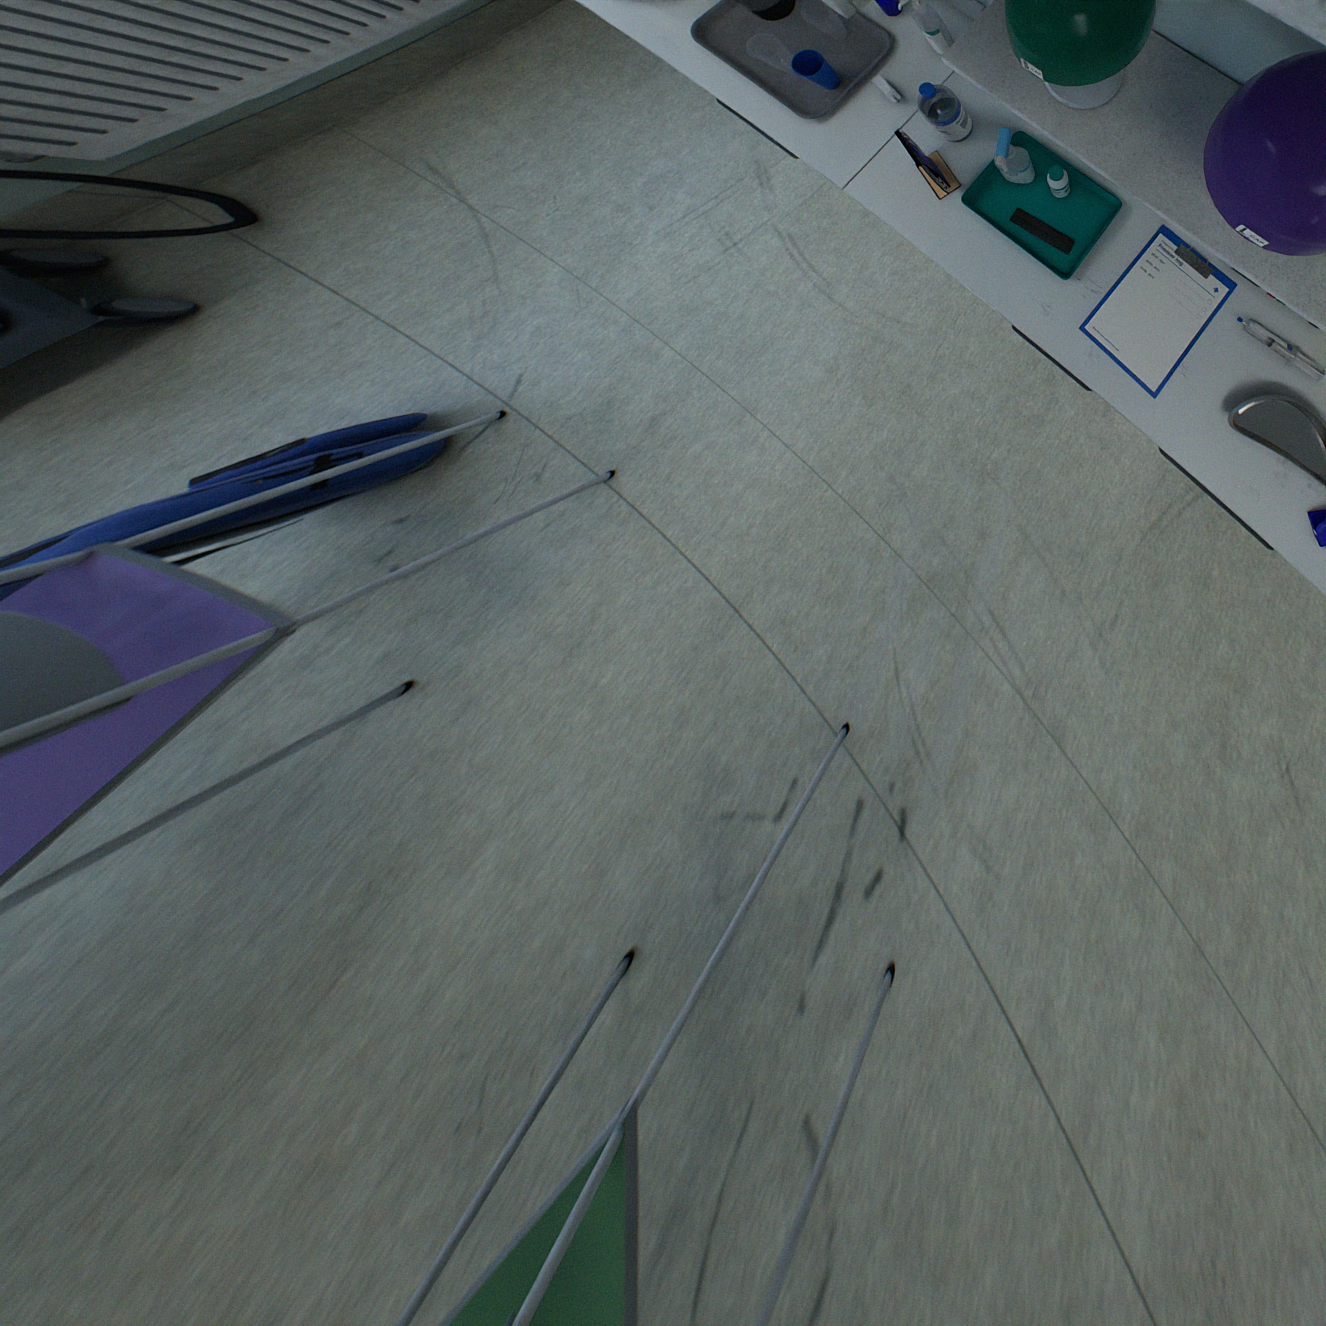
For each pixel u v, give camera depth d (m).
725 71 1.168
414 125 2.080
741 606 1.630
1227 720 1.554
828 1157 1.412
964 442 1.740
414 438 1.712
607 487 1.726
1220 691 1.569
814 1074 1.433
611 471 1.728
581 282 1.910
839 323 1.858
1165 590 1.626
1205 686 1.571
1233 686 1.572
